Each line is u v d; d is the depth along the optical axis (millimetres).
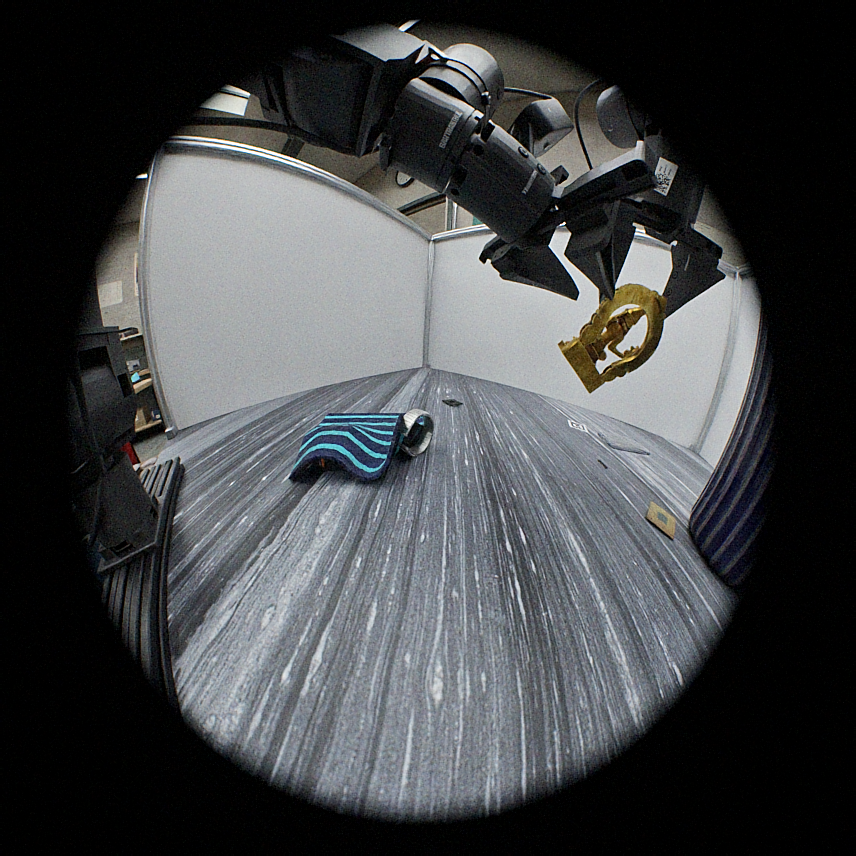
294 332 417
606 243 54
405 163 69
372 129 61
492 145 51
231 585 78
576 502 175
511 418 395
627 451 280
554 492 193
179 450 182
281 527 133
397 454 252
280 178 225
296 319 410
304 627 74
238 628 58
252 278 288
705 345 201
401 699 51
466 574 118
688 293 60
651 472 211
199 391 261
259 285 307
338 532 141
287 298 373
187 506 114
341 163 1191
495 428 344
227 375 308
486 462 247
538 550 131
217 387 294
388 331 687
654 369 347
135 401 54
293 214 294
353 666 63
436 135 50
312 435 227
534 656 65
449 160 61
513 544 138
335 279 457
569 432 349
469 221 1081
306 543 126
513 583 109
